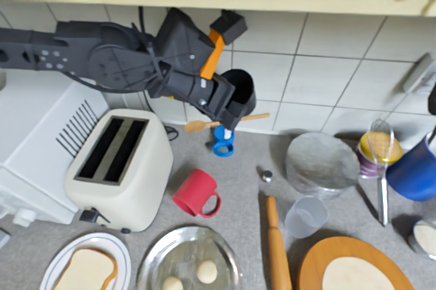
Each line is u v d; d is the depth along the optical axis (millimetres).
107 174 454
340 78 547
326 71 538
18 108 472
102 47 251
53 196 499
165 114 766
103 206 430
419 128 631
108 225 532
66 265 507
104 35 268
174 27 266
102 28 280
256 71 571
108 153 480
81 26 266
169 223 572
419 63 482
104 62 261
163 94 331
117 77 281
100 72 269
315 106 630
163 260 518
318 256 480
